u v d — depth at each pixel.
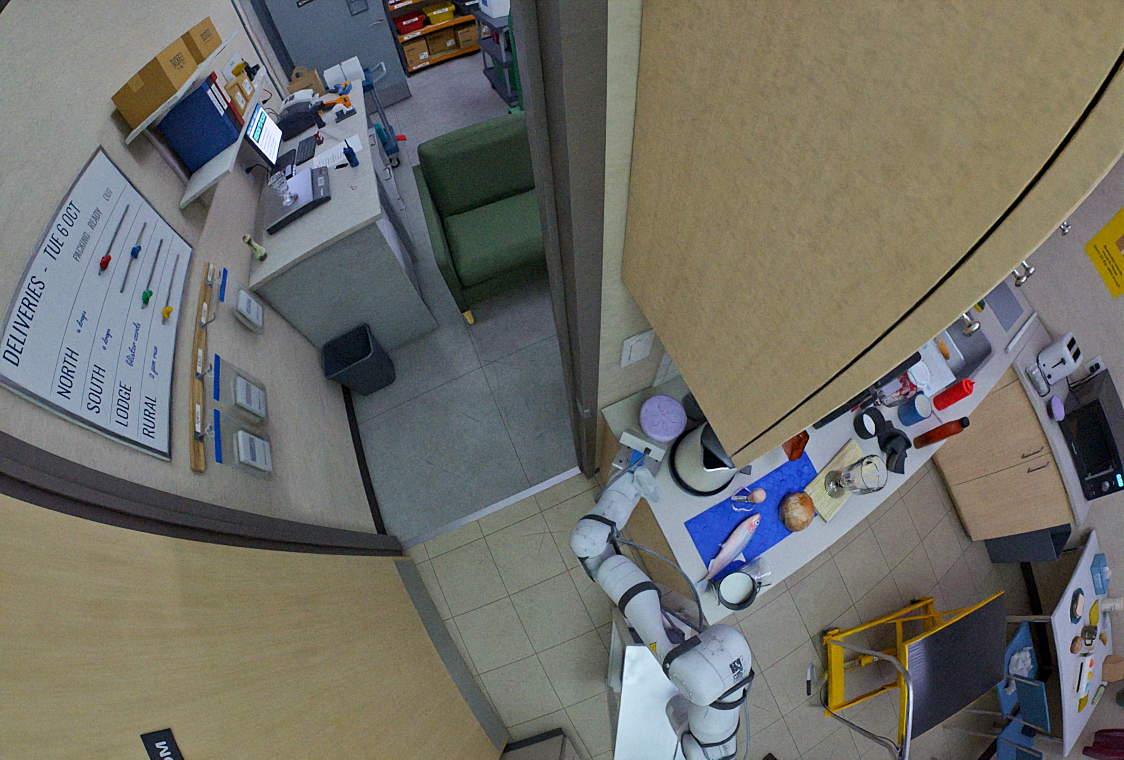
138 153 0.617
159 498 0.561
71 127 0.291
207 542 0.667
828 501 0.941
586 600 1.709
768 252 0.255
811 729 1.380
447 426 2.030
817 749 1.327
